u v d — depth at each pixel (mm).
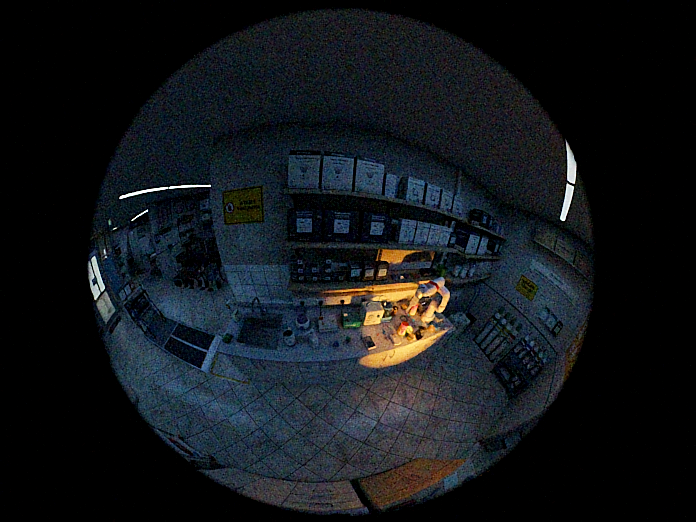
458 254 1280
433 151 860
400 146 854
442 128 478
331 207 1018
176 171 690
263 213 932
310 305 1388
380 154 877
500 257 1408
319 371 1046
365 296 1378
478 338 1617
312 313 1342
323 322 1139
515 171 369
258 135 646
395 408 985
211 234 3899
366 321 1203
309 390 1205
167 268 2091
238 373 1147
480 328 1729
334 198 991
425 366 1482
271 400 973
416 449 400
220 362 1171
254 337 1098
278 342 974
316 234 884
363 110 525
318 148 797
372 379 1392
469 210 1232
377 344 1050
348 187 786
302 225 845
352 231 913
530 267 825
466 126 336
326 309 1416
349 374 1194
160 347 641
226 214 856
